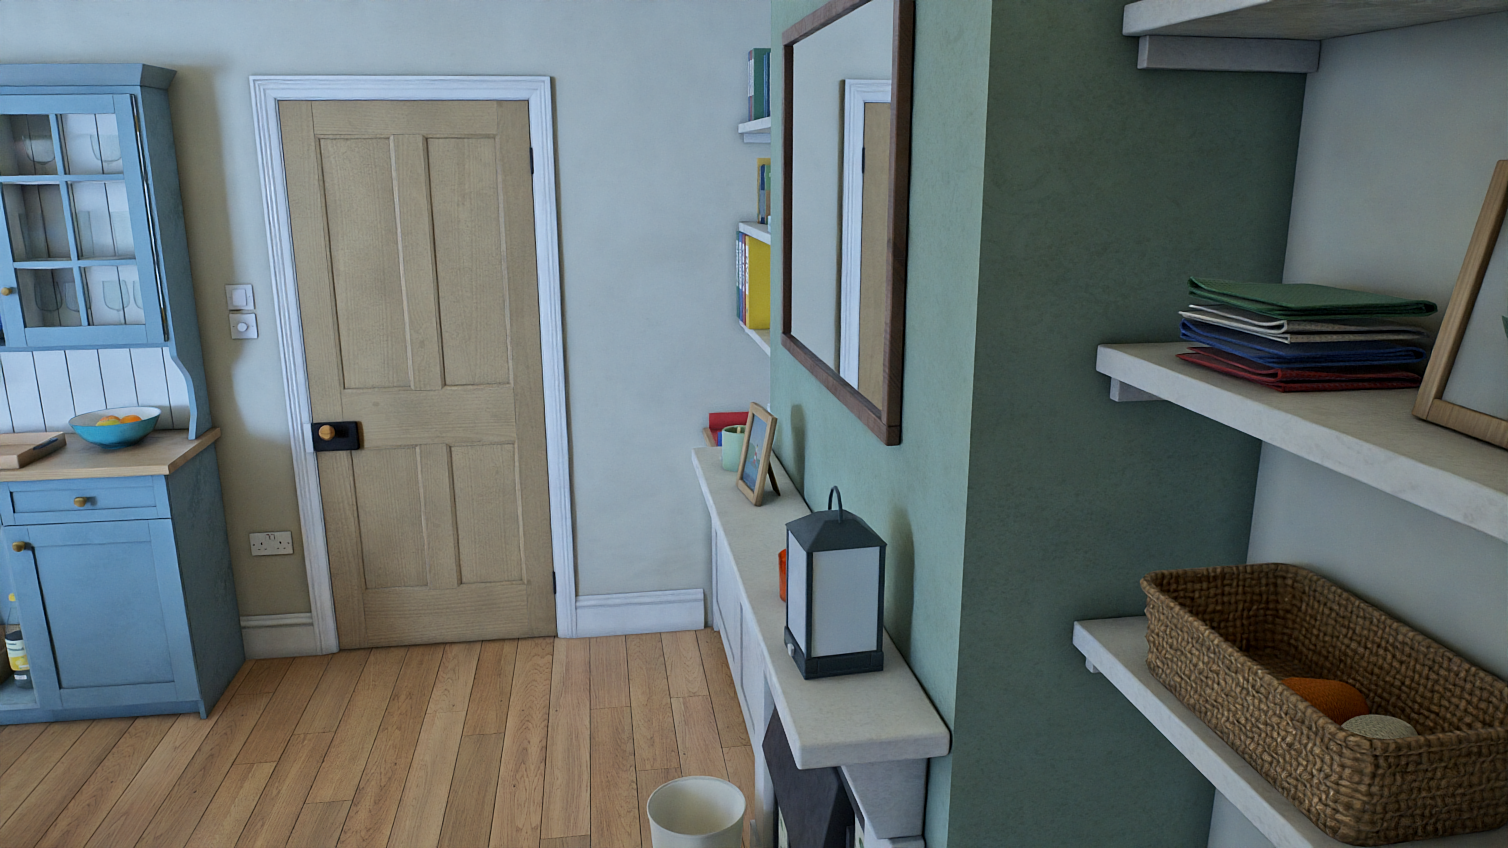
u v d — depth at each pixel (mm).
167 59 3263
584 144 3533
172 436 3430
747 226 3476
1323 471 1084
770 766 2104
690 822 2602
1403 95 951
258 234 3440
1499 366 725
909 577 1371
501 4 3380
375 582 3817
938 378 1221
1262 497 1188
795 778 1931
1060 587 1190
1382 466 711
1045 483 1153
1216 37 1036
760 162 3534
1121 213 1087
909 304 1322
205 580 3427
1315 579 1065
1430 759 773
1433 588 941
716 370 3808
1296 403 844
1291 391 888
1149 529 1190
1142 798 1287
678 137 3577
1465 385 754
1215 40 1036
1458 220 896
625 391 3774
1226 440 1176
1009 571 1174
